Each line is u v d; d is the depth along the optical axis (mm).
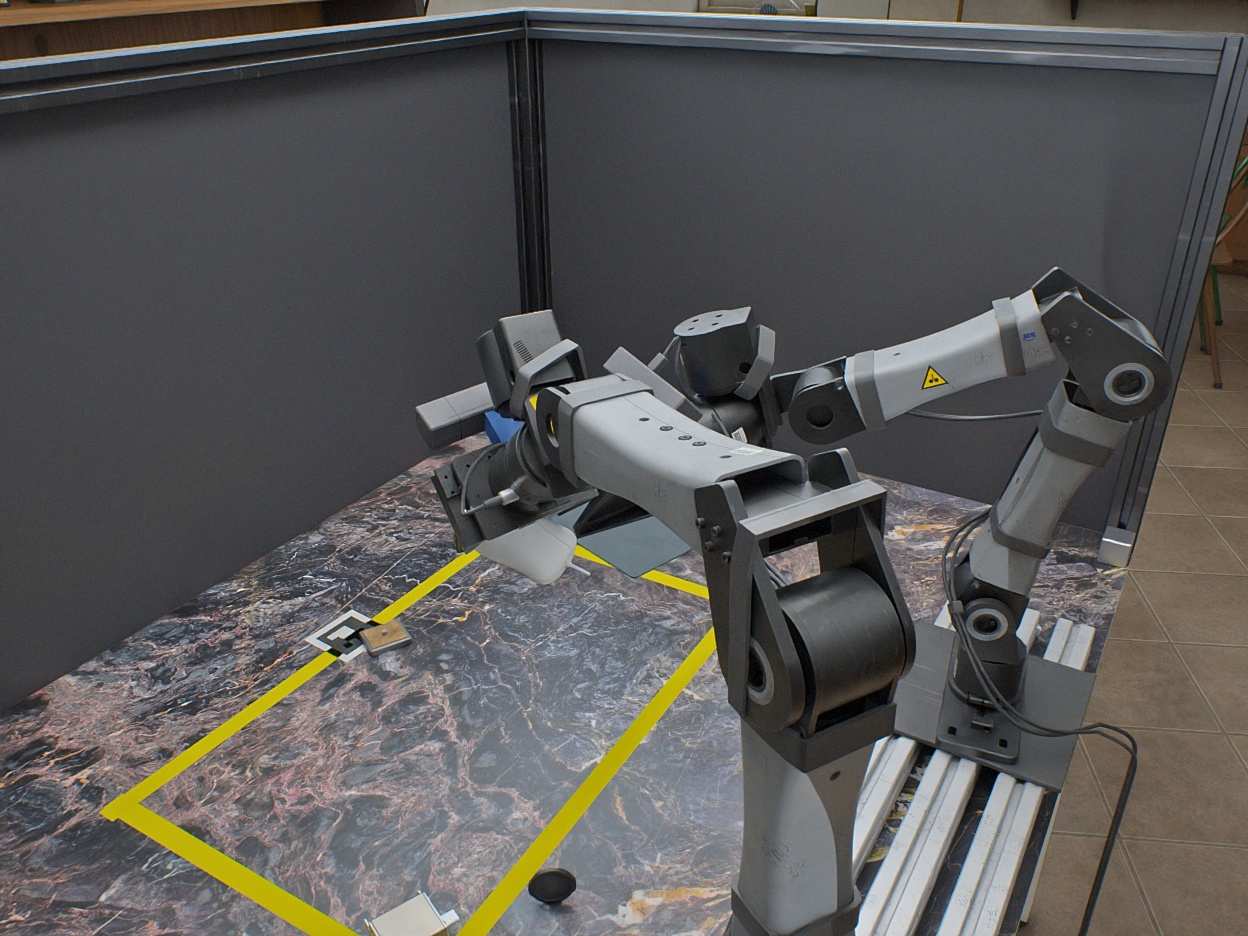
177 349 1187
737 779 1013
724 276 1564
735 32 1371
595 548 1385
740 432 949
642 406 650
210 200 1177
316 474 1427
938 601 1277
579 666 1169
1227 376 3782
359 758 1042
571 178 1637
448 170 1511
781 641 476
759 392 932
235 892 898
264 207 1244
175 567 1258
